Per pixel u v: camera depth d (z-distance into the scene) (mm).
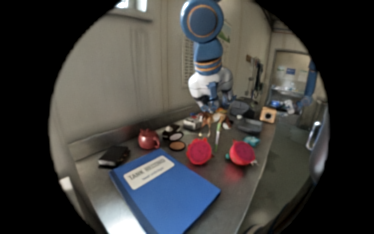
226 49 1191
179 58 767
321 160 260
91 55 412
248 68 1950
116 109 557
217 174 423
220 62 245
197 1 147
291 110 819
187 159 493
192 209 286
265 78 3407
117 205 299
